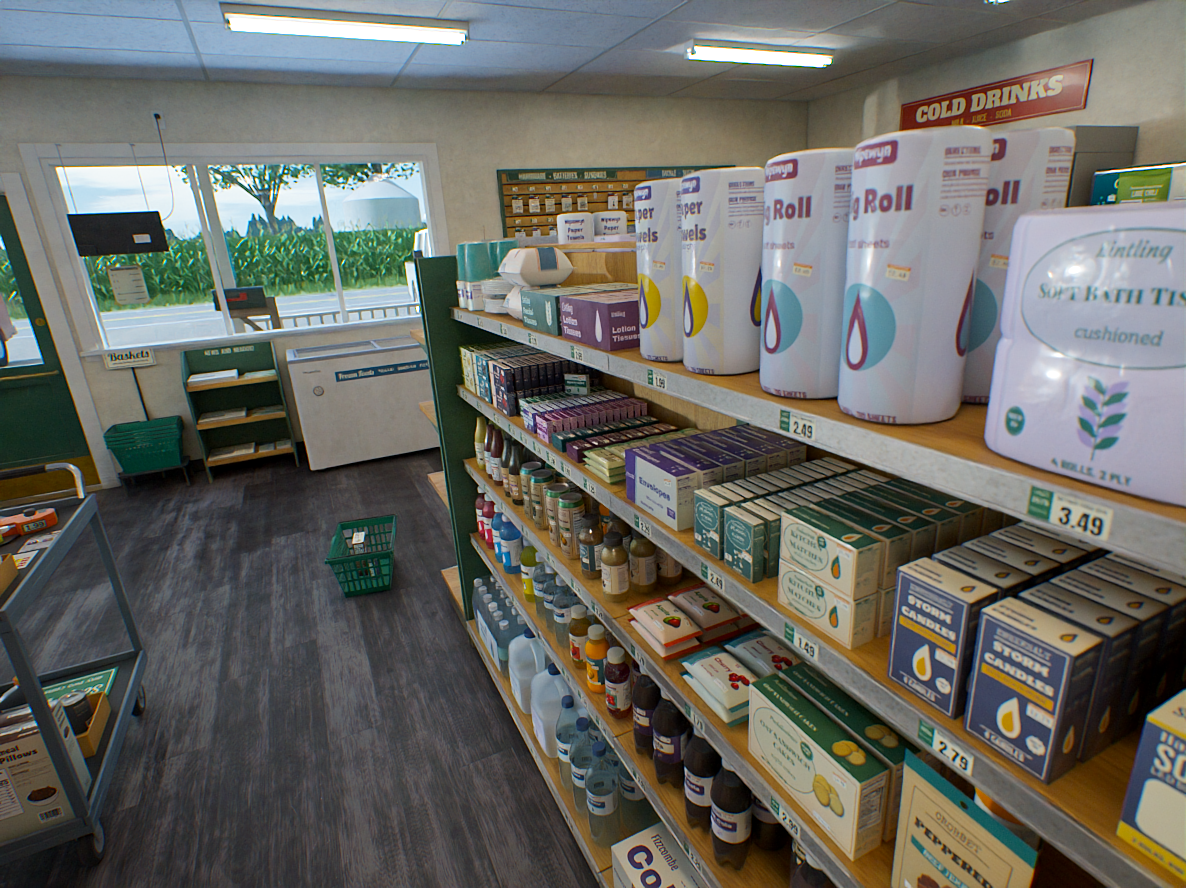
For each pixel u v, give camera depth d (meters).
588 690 1.561
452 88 5.000
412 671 2.463
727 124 6.142
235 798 1.937
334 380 4.585
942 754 0.627
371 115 4.828
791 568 0.807
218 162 4.493
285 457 5.162
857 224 0.637
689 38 4.094
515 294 1.675
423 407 2.526
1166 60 3.929
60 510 2.100
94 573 3.415
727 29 3.958
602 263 1.774
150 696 2.417
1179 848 0.468
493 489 2.051
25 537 1.905
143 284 4.556
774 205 0.732
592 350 1.204
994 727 0.587
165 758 2.110
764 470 1.110
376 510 4.001
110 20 3.173
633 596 1.398
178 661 2.618
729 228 0.857
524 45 4.018
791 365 0.766
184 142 4.384
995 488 0.538
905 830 0.711
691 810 1.165
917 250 0.599
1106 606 0.571
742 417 0.828
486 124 5.198
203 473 4.902
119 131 4.222
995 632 0.568
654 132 5.842
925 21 4.055
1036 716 0.548
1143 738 0.474
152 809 1.917
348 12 3.267
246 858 1.741
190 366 4.731
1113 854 0.492
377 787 1.943
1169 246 0.417
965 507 0.782
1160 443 0.442
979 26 4.242
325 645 2.661
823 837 0.824
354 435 4.746
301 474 4.740
